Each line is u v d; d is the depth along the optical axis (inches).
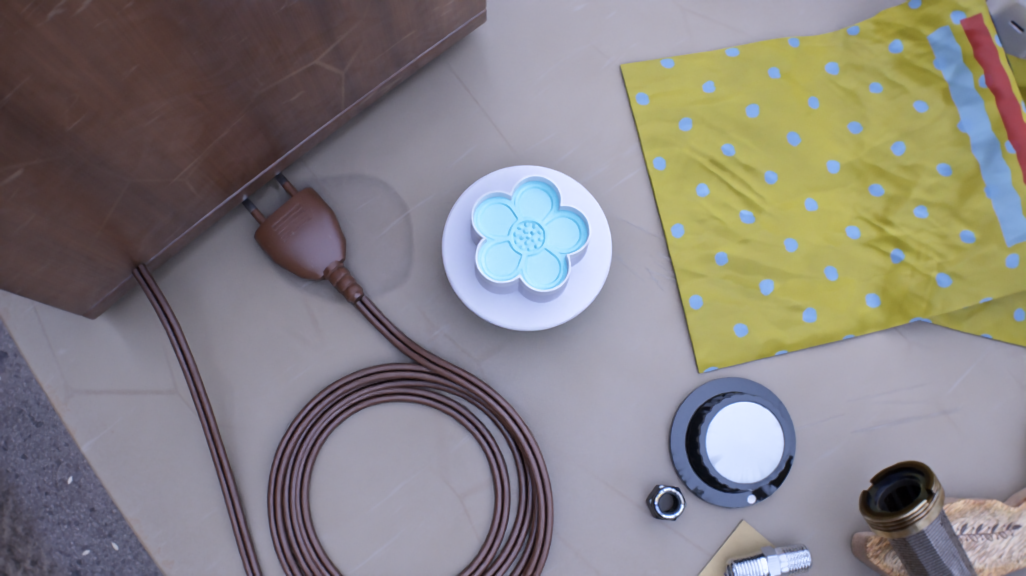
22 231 9.69
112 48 8.26
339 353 13.62
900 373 13.61
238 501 12.85
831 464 13.28
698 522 13.08
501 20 14.92
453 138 14.42
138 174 10.65
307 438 13.15
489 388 13.06
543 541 12.73
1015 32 13.19
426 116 14.51
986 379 13.59
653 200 14.21
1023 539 12.57
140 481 13.13
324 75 12.03
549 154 14.37
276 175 13.90
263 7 9.60
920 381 13.58
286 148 13.14
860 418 13.44
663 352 13.66
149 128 9.98
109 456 13.21
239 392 13.47
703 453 12.52
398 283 13.87
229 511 12.81
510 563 12.80
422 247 14.01
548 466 13.26
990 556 12.52
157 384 13.48
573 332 13.72
